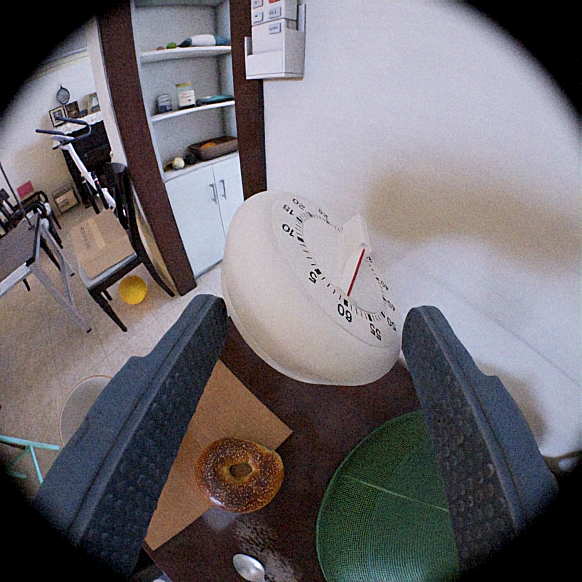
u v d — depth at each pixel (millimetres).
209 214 1405
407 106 158
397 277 280
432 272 240
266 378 328
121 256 1087
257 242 73
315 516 202
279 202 94
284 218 88
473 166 150
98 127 2332
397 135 182
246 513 203
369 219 263
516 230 148
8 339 1166
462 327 243
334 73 178
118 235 1032
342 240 114
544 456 196
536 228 132
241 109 275
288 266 72
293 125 253
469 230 184
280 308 67
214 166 1235
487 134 125
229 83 1096
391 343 90
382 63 144
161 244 1223
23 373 1010
